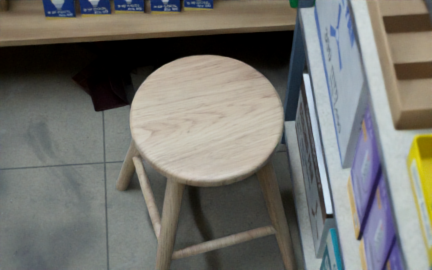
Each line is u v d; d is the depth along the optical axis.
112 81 2.397
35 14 2.180
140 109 1.891
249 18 2.183
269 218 2.278
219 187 2.320
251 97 1.911
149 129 1.868
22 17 2.175
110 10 2.169
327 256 1.972
